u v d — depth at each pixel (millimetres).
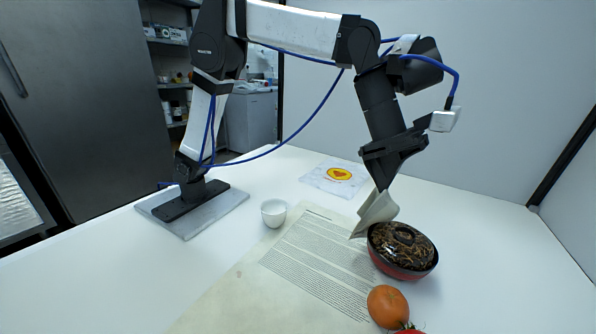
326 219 553
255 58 3309
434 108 704
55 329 297
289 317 332
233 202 569
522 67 572
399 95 739
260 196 629
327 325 325
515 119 618
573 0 493
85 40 1119
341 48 305
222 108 439
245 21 323
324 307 349
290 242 472
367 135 847
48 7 985
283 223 528
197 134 447
